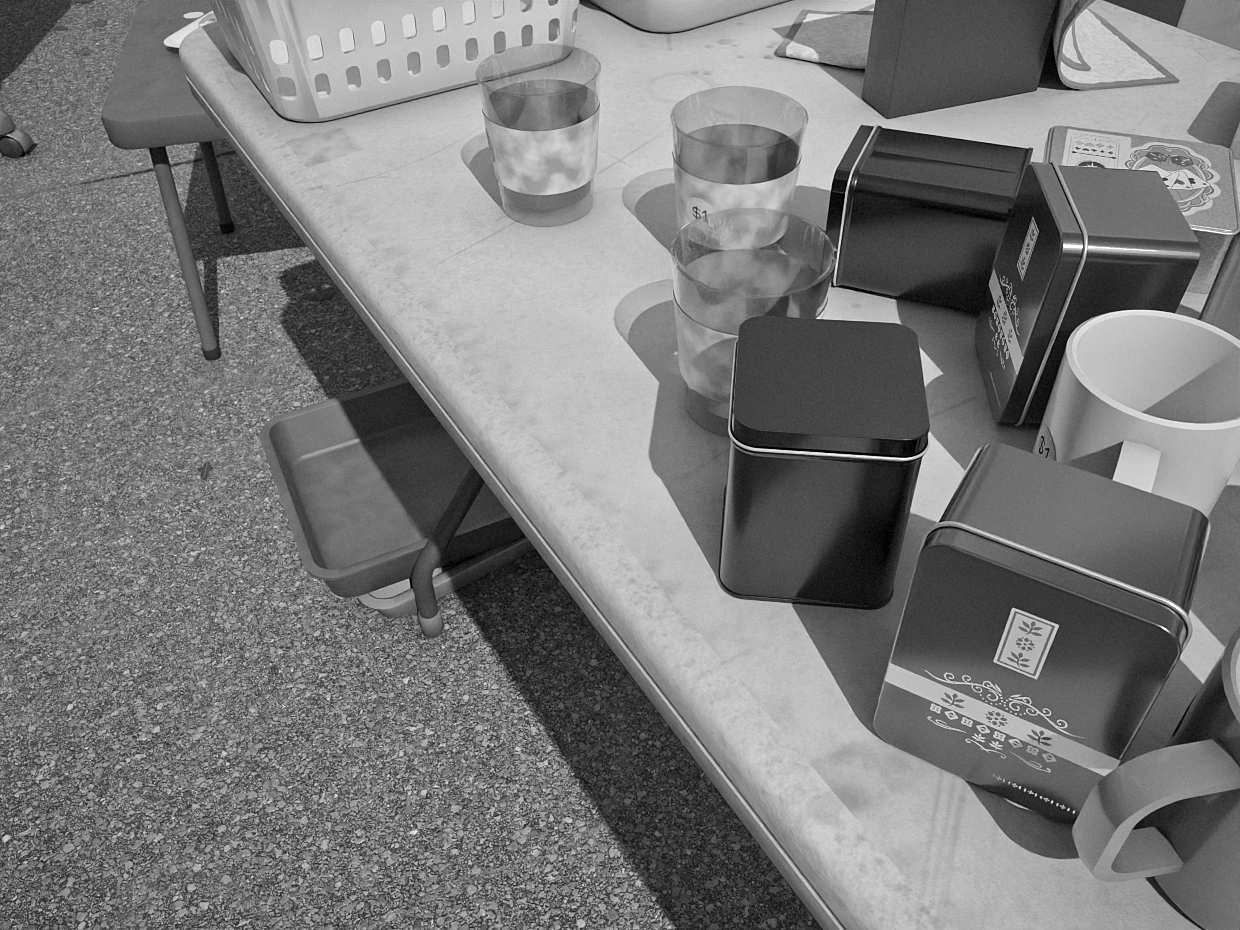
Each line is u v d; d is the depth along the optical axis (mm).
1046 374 519
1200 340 457
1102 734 351
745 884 1130
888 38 779
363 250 692
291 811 1206
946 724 389
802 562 450
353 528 1440
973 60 798
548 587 1438
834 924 394
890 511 423
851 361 432
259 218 2176
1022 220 529
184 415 1723
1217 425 407
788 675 441
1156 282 478
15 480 1621
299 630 1395
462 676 1335
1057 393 451
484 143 798
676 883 1133
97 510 1569
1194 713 344
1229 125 787
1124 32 918
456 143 799
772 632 458
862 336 444
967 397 568
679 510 513
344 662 1356
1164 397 483
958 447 540
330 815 1201
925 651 373
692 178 608
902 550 490
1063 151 676
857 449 403
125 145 1529
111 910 1128
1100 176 513
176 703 1317
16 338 1892
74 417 1727
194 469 1628
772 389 420
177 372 1807
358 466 1530
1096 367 479
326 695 1320
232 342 1866
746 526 440
